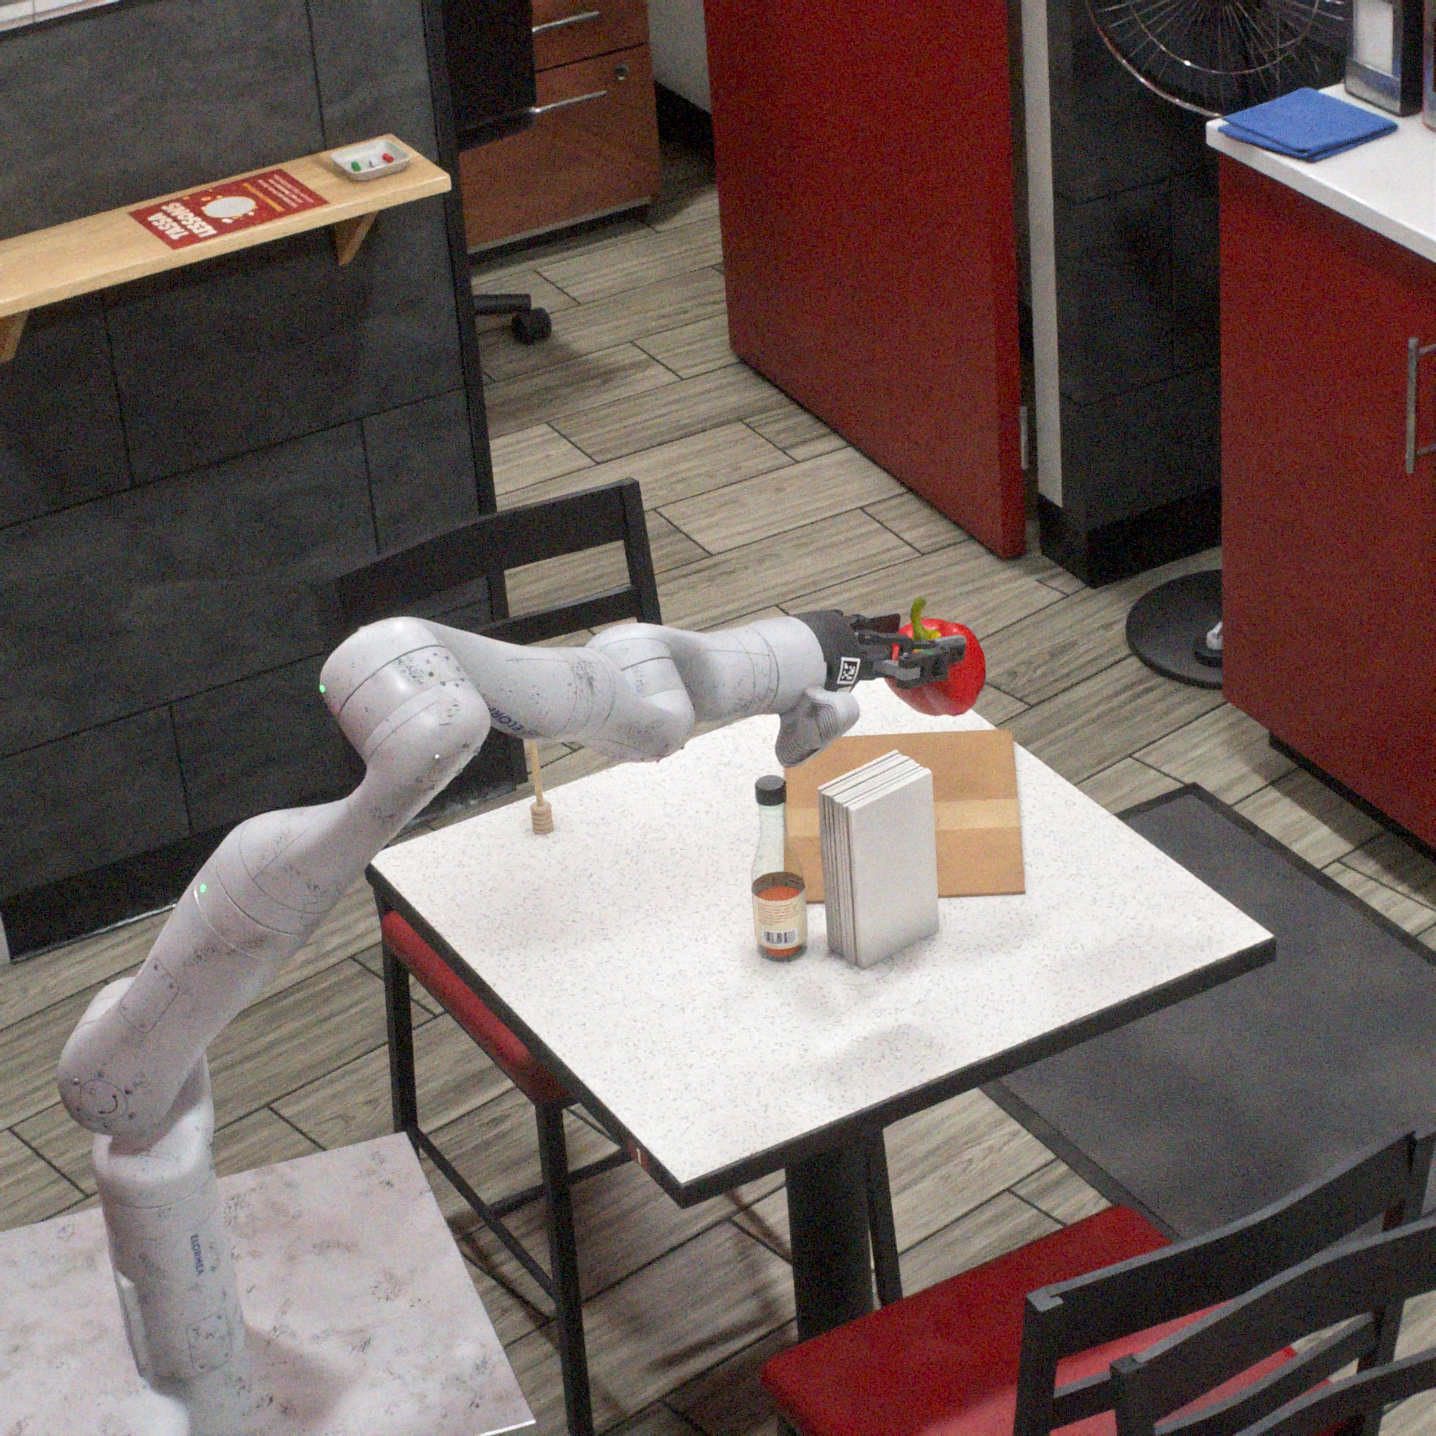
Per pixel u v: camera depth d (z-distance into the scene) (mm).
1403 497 4304
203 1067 2808
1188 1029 4348
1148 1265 2713
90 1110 2740
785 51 5509
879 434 5609
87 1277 3005
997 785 3440
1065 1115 4224
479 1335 2908
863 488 5602
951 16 5004
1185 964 3176
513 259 6440
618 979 3222
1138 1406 2624
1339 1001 4372
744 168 5769
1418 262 4132
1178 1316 2751
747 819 3429
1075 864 3323
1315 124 4347
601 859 3389
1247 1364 2693
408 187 4284
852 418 5680
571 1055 3130
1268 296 4427
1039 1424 2763
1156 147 5017
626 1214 4137
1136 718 4970
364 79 4388
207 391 4464
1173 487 5295
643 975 3224
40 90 4190
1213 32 4676
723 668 2843
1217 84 4716
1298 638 4605
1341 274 4275
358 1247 3015
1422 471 4253
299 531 4613
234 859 2610
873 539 5460
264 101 4335
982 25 4935
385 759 2504
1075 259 5039
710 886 3337
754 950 3245
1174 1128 4187
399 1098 3998
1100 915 3251
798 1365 3176
